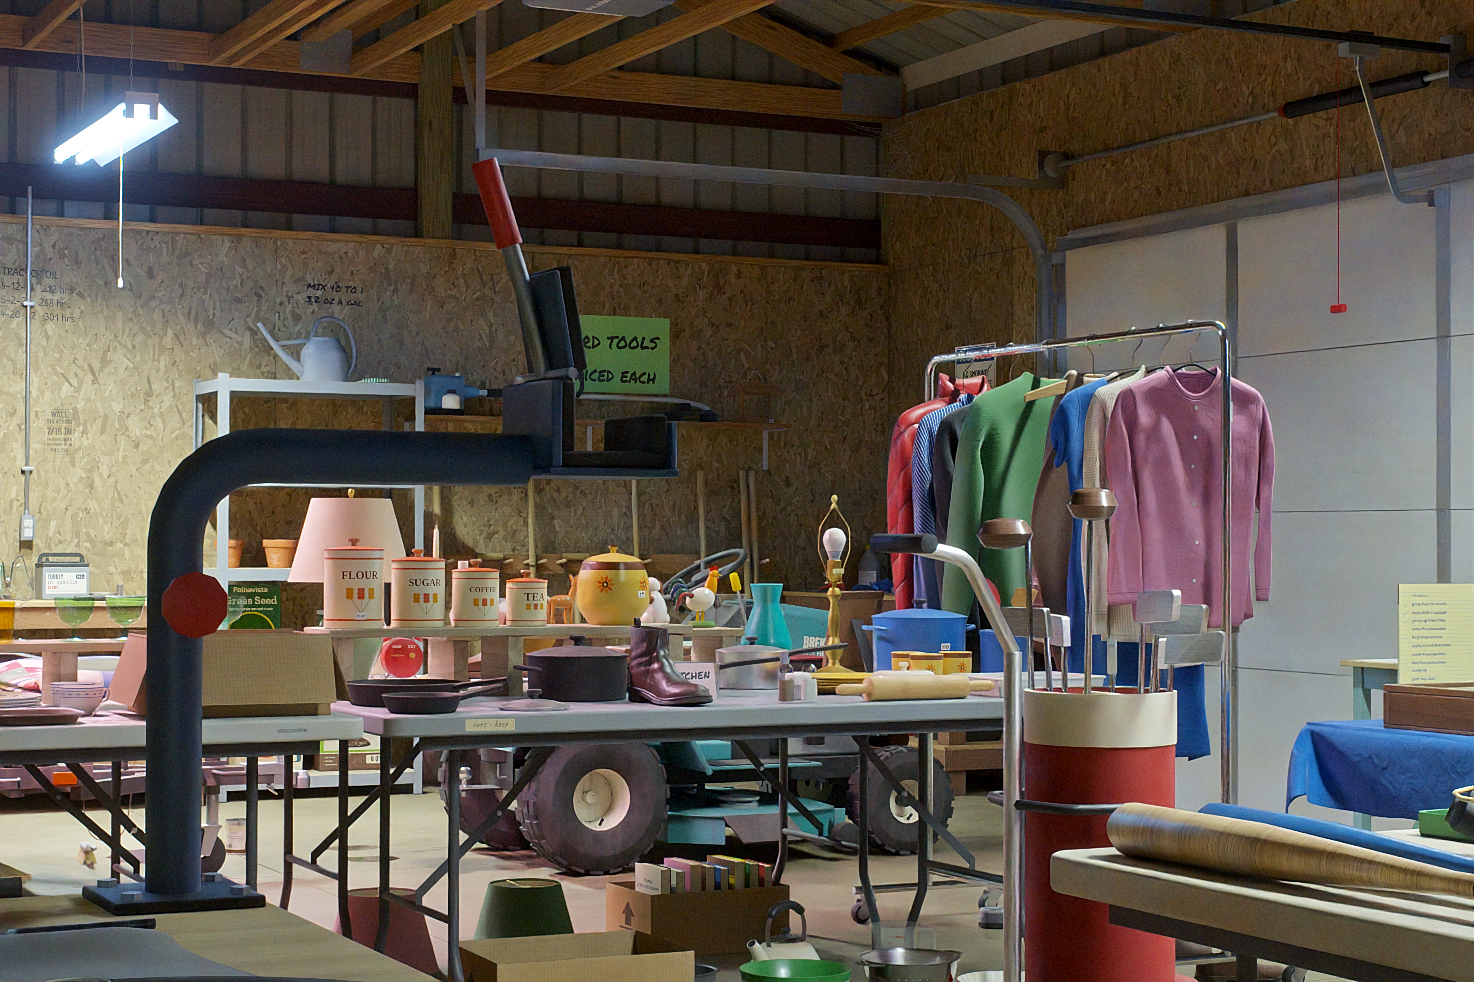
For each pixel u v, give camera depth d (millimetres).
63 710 5163
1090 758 3516
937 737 11372
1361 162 9582
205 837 8358
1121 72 10984
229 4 11454
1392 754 4913
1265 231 9969
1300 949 2638
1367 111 9555
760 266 12452
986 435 6851
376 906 6482
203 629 1672
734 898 6875
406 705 5343
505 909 6666
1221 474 6267
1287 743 9817
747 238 12537
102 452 11033
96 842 9332
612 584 6095
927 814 6257
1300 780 5086
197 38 11309
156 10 11323
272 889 8092
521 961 5842
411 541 11643
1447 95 9169
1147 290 10667
